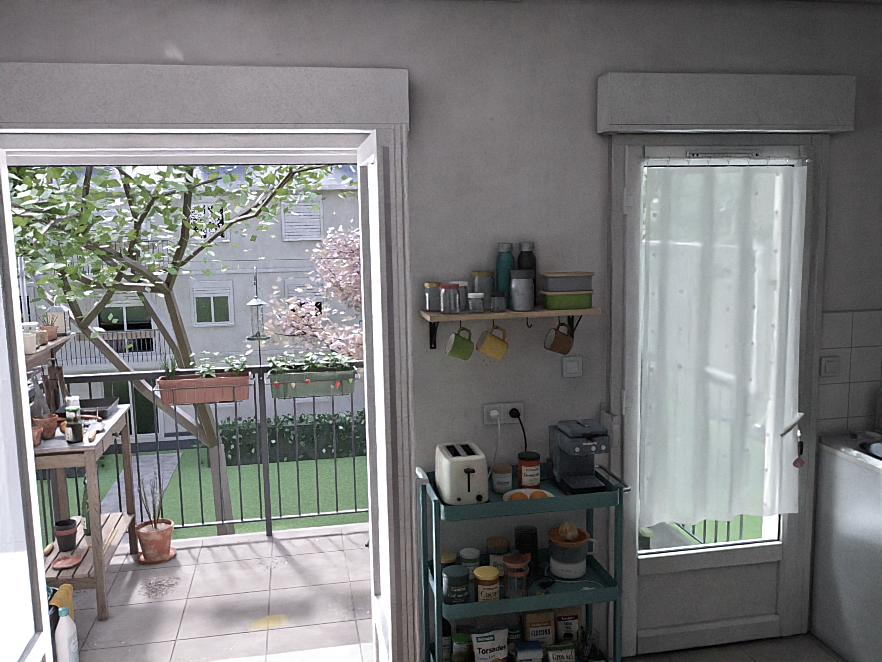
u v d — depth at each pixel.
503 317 2.844
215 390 4.351
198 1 2.703
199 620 3.700
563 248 3.062
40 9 2.615
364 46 2.825
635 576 3.266
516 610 2.772
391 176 2.235
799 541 3.416
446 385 3.044
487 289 3.026
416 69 2.870
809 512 3.405
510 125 2.961
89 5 2.641
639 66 3.026
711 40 3.067
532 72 2.951
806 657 3.295
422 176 2.924
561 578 3.022
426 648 3.067
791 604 3.426
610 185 3.017
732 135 3.117
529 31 2.929
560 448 2.946
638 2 2.993
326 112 2.719
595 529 3.243
